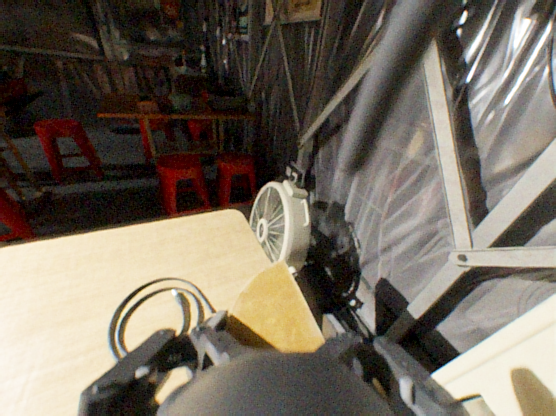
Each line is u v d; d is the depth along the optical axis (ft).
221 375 0.171
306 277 4.773
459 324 4.343
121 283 1.465
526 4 4.534
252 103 6.295
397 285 4.933
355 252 5.626
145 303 1.378
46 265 1.497
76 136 6.039
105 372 0.276
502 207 1.835
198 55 10.021
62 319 1.242
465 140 5.876
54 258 1.549
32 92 4.847
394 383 0.342
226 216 2.189
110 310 1.316
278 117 7.275
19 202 5.456
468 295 4.975
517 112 4.936
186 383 0.270
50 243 1.647
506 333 1.047
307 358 0.185
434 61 2.054
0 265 1.453
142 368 0.289
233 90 5.967
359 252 5.646
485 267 5.833
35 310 1.261
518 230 5.289
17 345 1.117
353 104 8.941
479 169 5.729
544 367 0.893
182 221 2.042
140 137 9.836
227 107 5.796
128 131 9.788
